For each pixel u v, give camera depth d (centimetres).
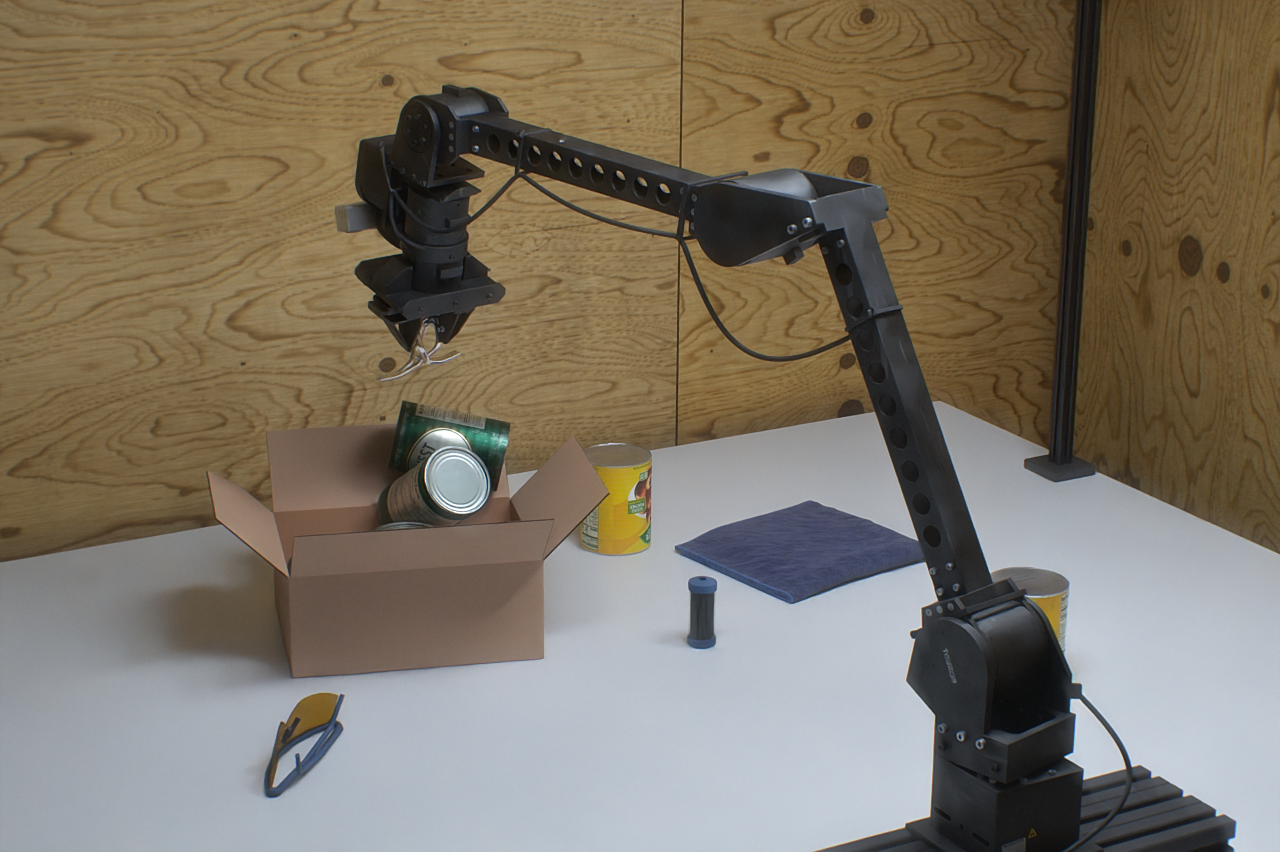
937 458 200.3
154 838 211.7
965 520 200.6
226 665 245.5
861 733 232.4
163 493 281.2
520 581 244.5
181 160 271.4
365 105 280.0
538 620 246.1
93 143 266.1
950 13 315.1
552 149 223.1
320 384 286.9
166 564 270.3
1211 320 311.2
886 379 200.2
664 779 223.1
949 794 201.9
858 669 246.0
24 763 224.8
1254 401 306.7
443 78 283.8
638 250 302.6
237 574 267.8
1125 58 317.7
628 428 309.0
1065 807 200.2
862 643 252.0
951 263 326.2
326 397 287.7
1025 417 339.5
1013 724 204.1
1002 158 325.4
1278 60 294.7
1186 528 283.6
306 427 287.6
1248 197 302.4
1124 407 328.0
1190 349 315.3
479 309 294.2
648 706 237.5
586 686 241.6
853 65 310.2
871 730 233.0
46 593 262.3
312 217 280.7
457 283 241.6
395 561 239.5
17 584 264.6
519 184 292.2
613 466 270.6
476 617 244.6
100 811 216.3
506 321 296.4
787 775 224.0
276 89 274.4
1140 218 319.8
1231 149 303.7
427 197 235.8
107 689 239.9
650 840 212.3
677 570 270.1
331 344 286.2
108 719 233.6
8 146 261.8
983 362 333.3
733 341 210.5
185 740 229.6
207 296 277.2
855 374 323.6
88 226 268.4
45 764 224.7
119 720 233.5
